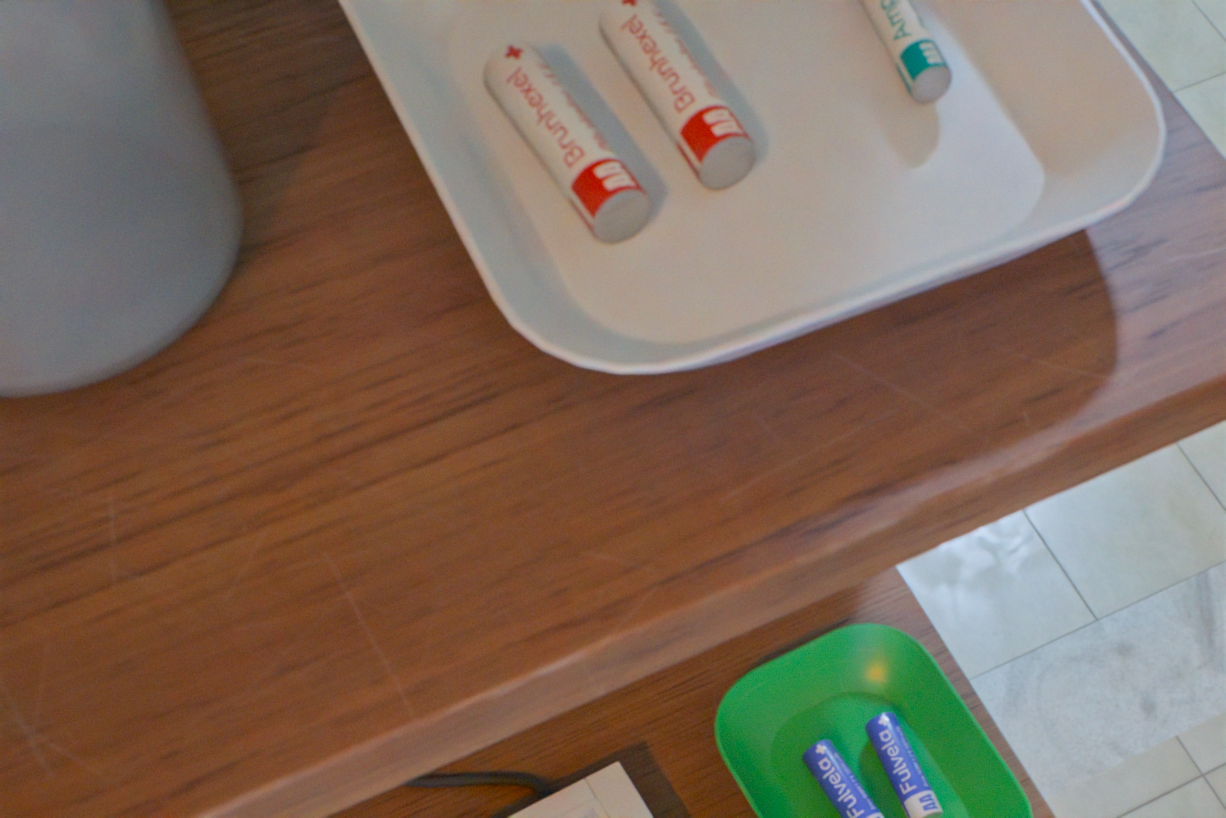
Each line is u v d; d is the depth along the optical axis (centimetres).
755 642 65.7
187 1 34.9
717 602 29.9
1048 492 33.0
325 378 31.2
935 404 31.9
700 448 31.1
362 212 32.9
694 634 30.6
